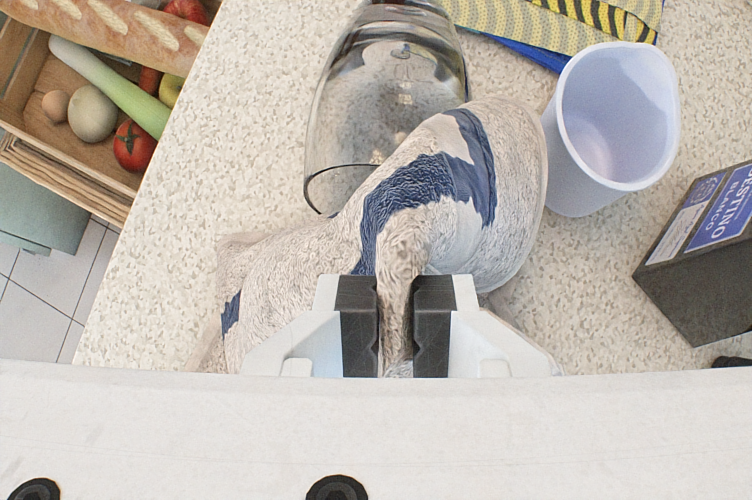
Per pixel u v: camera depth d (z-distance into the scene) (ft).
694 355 1.077
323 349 0.391
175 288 1.119
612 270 1.108
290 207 1.140
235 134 1.167
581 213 1.055
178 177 1.155
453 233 0.485
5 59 2.331
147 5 2.464
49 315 3.946
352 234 0.492
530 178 0.680
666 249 1.005
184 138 1.168
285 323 0.575
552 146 0.930
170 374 0.299
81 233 4.001
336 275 0.443
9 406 0.270
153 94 2.529
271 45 1.197
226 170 1.155
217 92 1.182
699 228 0.928
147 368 1.094
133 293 1.118
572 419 0.259
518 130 0.693
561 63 1.139
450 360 0.410
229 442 0.254
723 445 0.236
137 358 1.098
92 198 2.535
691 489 0.218
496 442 0.251
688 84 1.169
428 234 0.440
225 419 0.267
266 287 0.582
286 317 0.565
